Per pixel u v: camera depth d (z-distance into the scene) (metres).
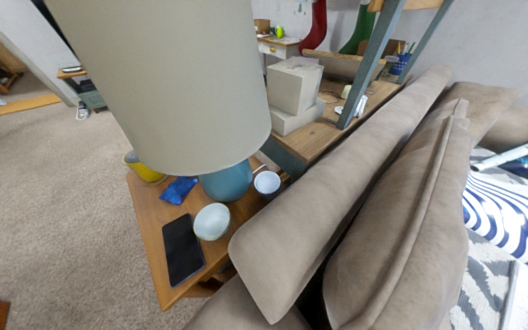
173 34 0.127
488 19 0.846
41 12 1.449
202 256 0.353
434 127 0.353
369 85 0.765
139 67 0.134
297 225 0.241
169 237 0.376
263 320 0.265
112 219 1.010
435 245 0.160
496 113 0.751
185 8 0.123
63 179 1.224
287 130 0.464
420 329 0.126
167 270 0.338
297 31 1.703
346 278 0.169
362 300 0.145
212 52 0.148
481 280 0.446
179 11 0.122
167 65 0.137
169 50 0.132
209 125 0.182
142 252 0.882
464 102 0.649
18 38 1.545
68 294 0.754
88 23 0.117
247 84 0.193
